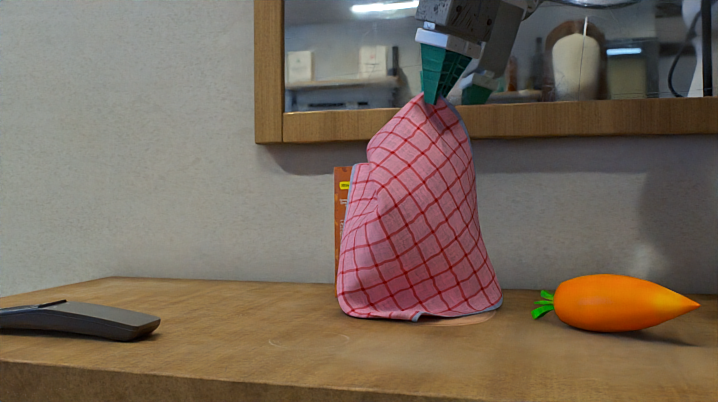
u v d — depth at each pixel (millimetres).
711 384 361
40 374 420
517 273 731
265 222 809
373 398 362
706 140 678
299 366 410
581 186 712
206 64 827
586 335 491
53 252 892
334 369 403
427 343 471
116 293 714
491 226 738
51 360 424
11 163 909
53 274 893
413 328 523
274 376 388
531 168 725
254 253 814
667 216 689
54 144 889
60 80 885
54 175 890
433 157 583
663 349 443
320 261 791
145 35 849
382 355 437
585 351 441
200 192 832
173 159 841
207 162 829
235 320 560
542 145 722
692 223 683
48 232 894
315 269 793
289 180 800
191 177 835
